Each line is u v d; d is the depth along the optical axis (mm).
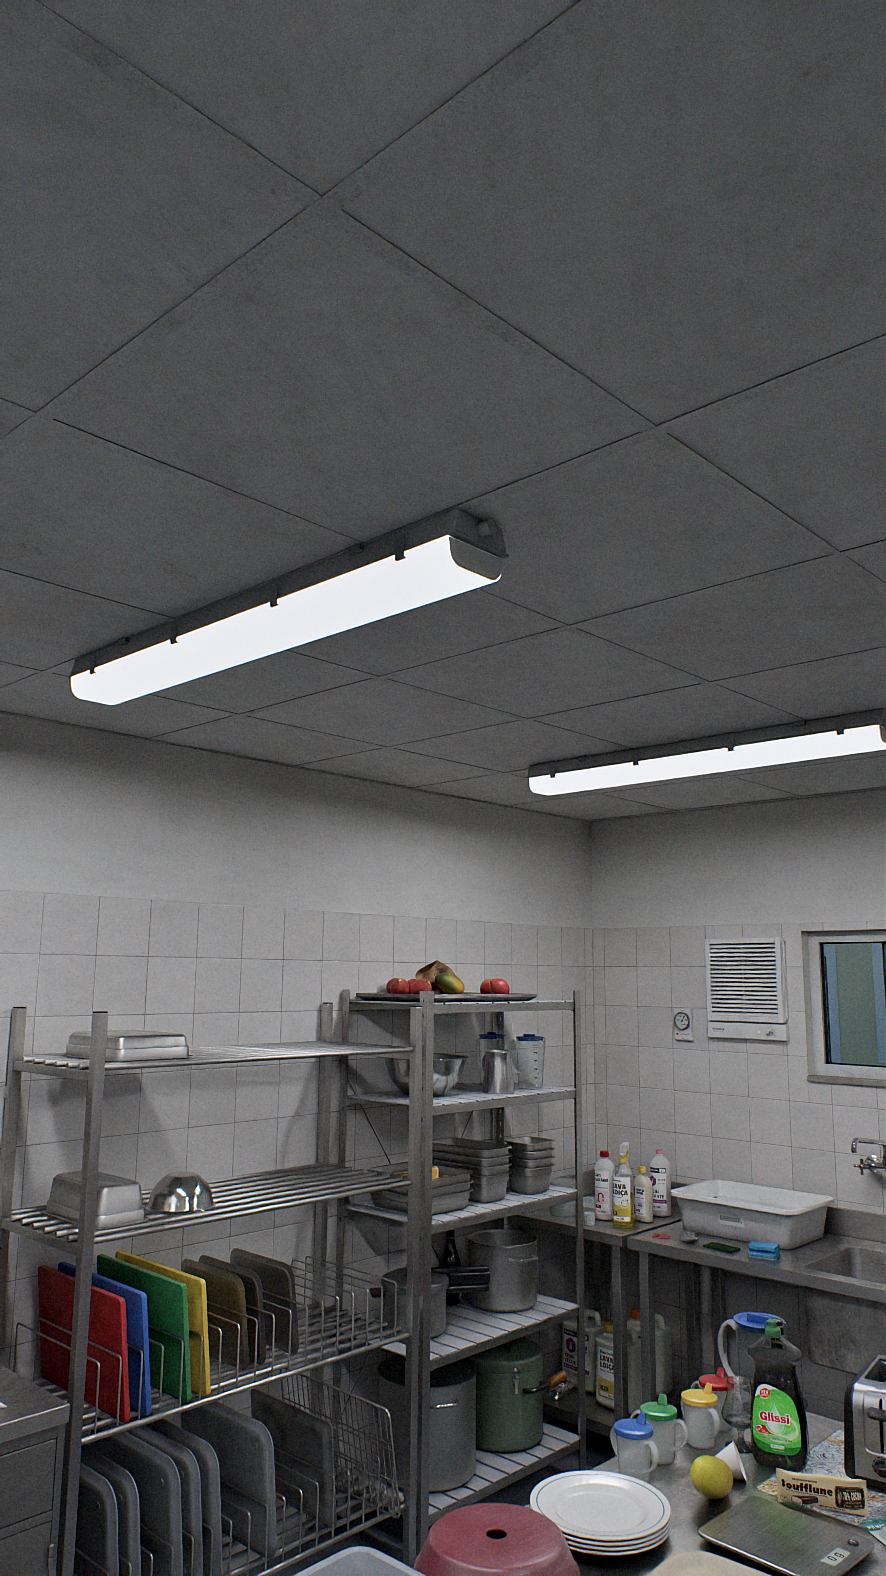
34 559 1973
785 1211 3874
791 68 894
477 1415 3881
